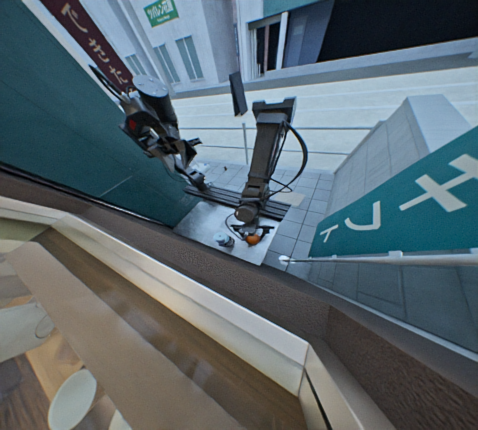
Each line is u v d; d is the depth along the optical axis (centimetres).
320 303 18.1
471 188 19.5
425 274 37.9
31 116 37.4
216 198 60.0
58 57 37.1
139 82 21.5
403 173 33.4
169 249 27.0
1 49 30.8
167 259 25.6
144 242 29.0
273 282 20.5
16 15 30.6
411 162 62.9
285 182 188.0
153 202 84.6
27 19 31.8
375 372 9.8
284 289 19.7
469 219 18.2
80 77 41.5
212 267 23.4
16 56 32.5
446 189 22.6
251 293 20.0
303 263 117.1
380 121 114.3
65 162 46.4
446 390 6.8
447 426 6.3
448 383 6.8
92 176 54.0
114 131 53.9
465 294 29.0
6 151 36.5
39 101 37.5
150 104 23.6
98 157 53.1
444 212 21.4
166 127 27.4
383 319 24.1
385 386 9.0
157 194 84.6
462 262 16.5
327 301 20.0
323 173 188.0
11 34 31.0
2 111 33.8
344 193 121.2
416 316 35.5
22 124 36.8
